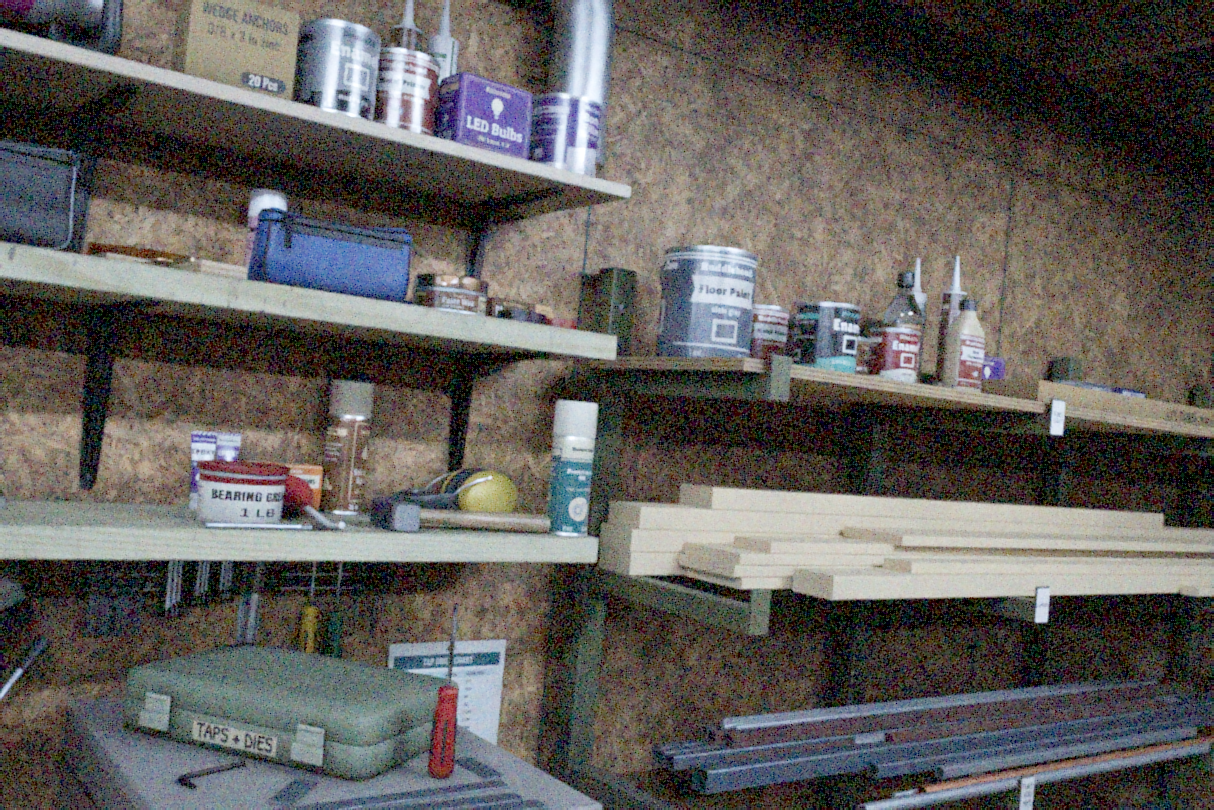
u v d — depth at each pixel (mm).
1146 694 2851
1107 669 3042
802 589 1848
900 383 1813
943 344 2244
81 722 1434
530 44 1924
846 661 2358
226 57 1373
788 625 2330
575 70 1844
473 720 1896
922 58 2519
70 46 1247
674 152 2114
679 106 2118
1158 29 2589
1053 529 2581
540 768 1983
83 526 1273
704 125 2155
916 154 2517
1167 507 3197
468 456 1879
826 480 2382
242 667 1454
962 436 2645
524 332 1601
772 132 2259
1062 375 2787
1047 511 2563
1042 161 2795
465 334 1546
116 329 1548
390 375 1792
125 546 1297
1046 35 2788
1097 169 2938
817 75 2328
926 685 2597
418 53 1548
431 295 1561
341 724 1292
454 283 1558
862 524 2202
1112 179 2980
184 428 1609
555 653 1994
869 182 2430
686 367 1717
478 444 1890
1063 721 2443
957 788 1932
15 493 1486
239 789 1231
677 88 2114
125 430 1563
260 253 1430
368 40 1473
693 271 1852
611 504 1949
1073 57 2759
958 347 2032
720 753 2010
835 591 1799
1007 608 2070
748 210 2228
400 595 1815
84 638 1541
